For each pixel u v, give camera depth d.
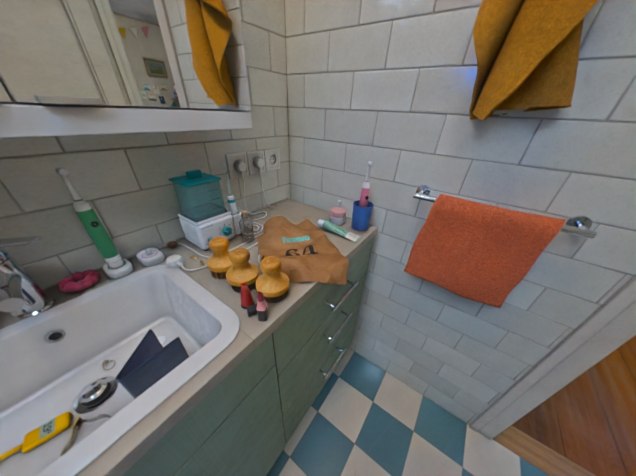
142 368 0.394
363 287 0.999
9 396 0.397
